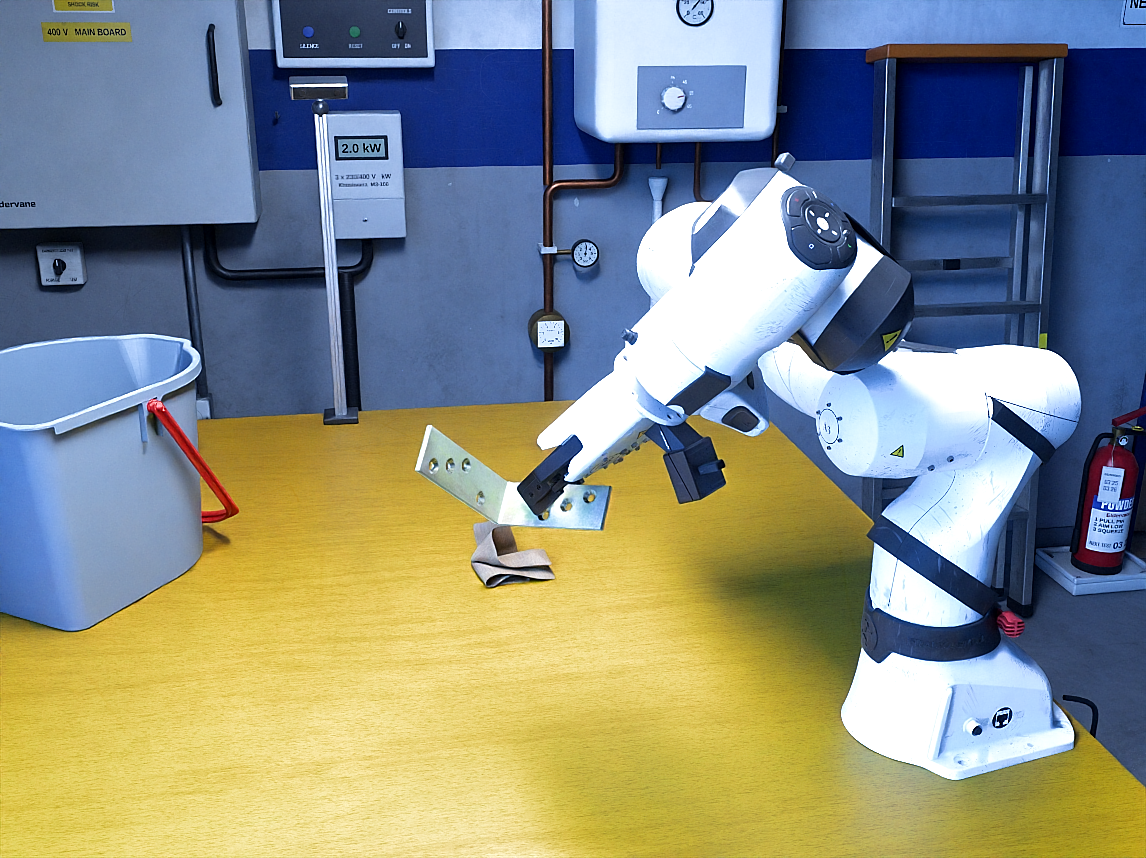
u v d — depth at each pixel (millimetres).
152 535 1418
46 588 1327
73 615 1335
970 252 2845
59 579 1314
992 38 2678
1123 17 2713
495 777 1091
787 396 1246
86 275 2497
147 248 2509
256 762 1111
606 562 1522
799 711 1196
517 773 1096
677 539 1589
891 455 999
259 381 2647
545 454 1897
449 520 1647
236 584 1460
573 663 1283
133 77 2247
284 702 1209
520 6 2478
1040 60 2655
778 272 797
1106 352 3003
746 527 1627
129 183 2309
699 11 2251
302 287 2594
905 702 1106
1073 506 3142
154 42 2233
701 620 1376
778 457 1887
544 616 1384
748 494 1740
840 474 2986
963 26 2657
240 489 1753
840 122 2681
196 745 1137
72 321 2532
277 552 1547
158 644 1320
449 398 2738
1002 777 1093
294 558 1530
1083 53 2727
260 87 2442
